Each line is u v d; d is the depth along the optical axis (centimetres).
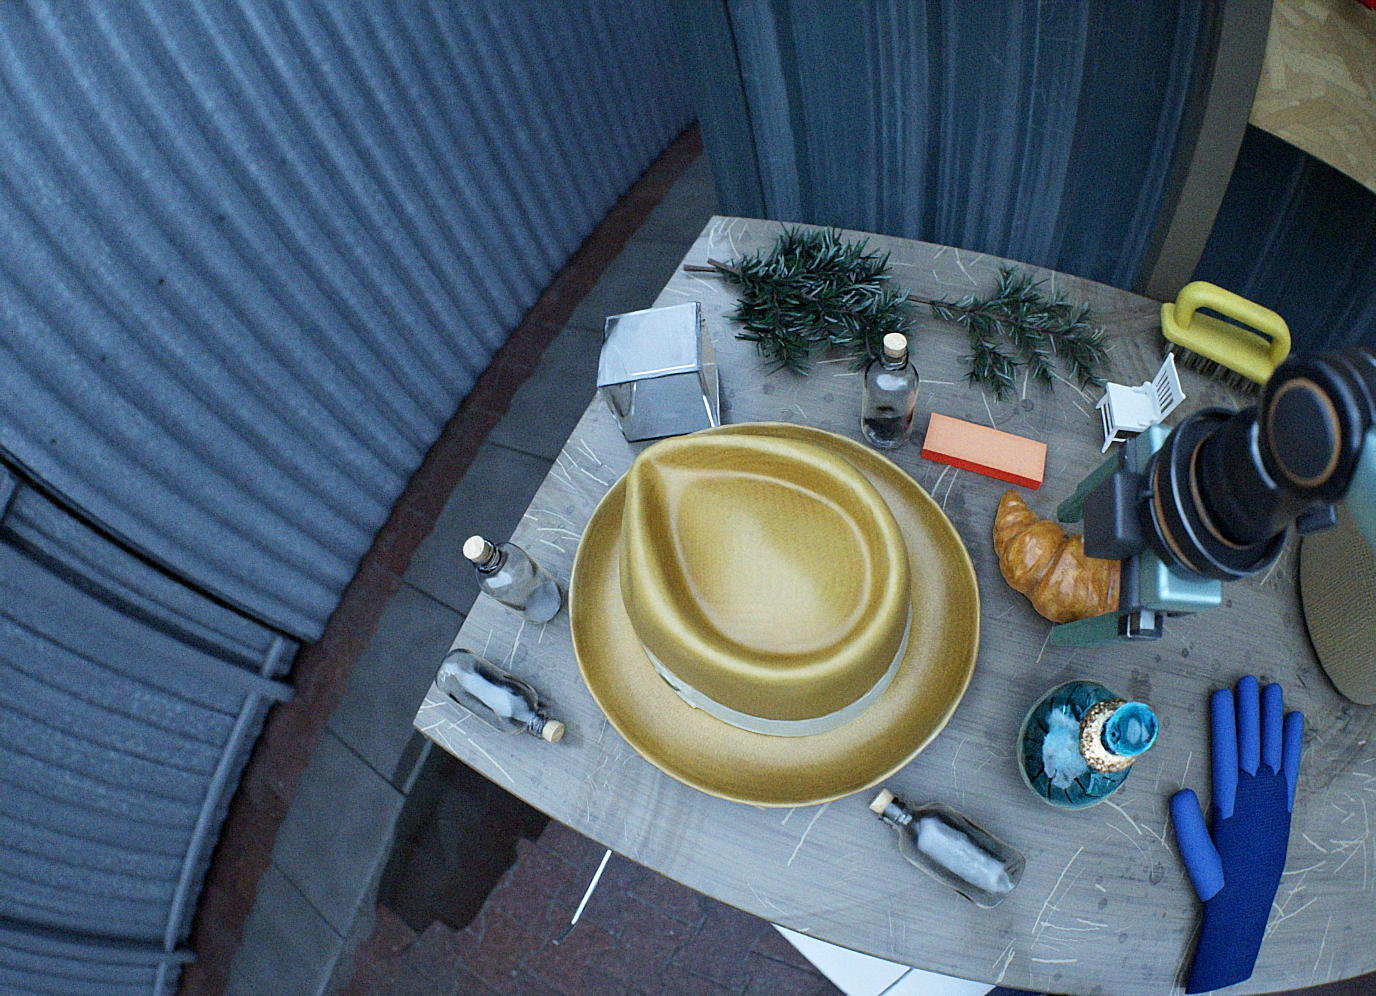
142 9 47.5
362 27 99.4
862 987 76.8
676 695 36.1
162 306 83.7
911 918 25.5
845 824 29.7
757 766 32.6
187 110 71.1
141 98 59.8
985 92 52.8
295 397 123.8
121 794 83.3
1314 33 12.7
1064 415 40.0
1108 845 24.0
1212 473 14.3
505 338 191.2
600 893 98.8
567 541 44.4
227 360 104.2
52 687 67.9
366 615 147.4
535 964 91.4
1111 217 57.2
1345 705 20.4
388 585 151.0
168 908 89.7
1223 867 18.7
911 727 31.1
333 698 135.4
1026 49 44.7
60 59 36.3
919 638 34.3
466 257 165.3
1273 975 12.2
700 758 33.4
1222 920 16.7
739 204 83.5
